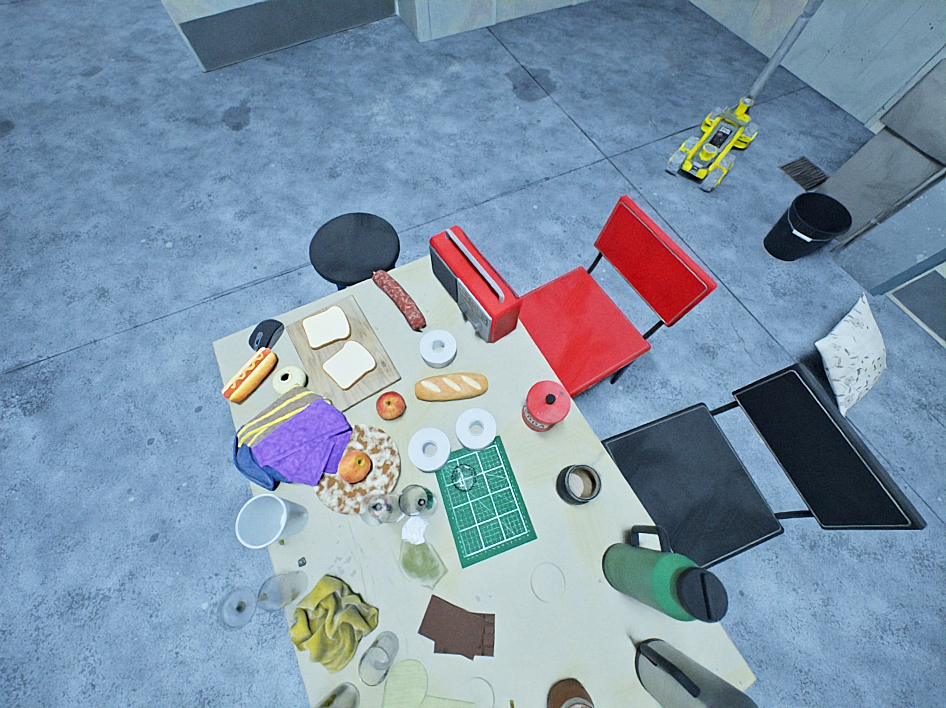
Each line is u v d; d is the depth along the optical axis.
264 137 2.407
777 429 0.994
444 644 0.716
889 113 1.755
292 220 2.119
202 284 1.922
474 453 0.877
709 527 1.062
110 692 1.238
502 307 0.878
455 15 2.871
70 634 1.300
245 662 1.280
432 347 0.969
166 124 2.434
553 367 1.259
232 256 2.001
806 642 1.346
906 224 1.771
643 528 0.691
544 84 2.729
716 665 0.722
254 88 2.618
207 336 1.798
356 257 1.260
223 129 2.429
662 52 2.950
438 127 2.494
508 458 0.877
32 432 1.586
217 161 2.303
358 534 0.801
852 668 1.318
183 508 1.477
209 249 2.017
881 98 2.491
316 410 0.830
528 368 0.975
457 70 2.774
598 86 2.736
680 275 1.072
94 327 1.802
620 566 0.696
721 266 2.061
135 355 1.746
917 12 2.216
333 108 2.549
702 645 0.735
